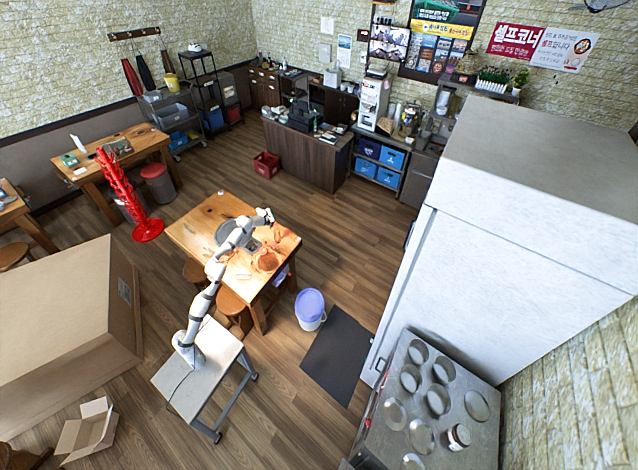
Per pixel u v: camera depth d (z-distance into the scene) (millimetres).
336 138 3358
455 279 966
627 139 880
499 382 1119
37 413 1825
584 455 653
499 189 708
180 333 1376
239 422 1904
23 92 2840
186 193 3723
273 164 3968
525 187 668
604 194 653
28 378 1626
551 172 717
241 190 3816
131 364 2105
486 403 1045
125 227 3220
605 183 688
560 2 2298
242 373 2130
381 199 3783
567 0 2265
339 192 3864
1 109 2751
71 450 1657
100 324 1824
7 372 1601
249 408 1966
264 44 5303
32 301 1937
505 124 932
